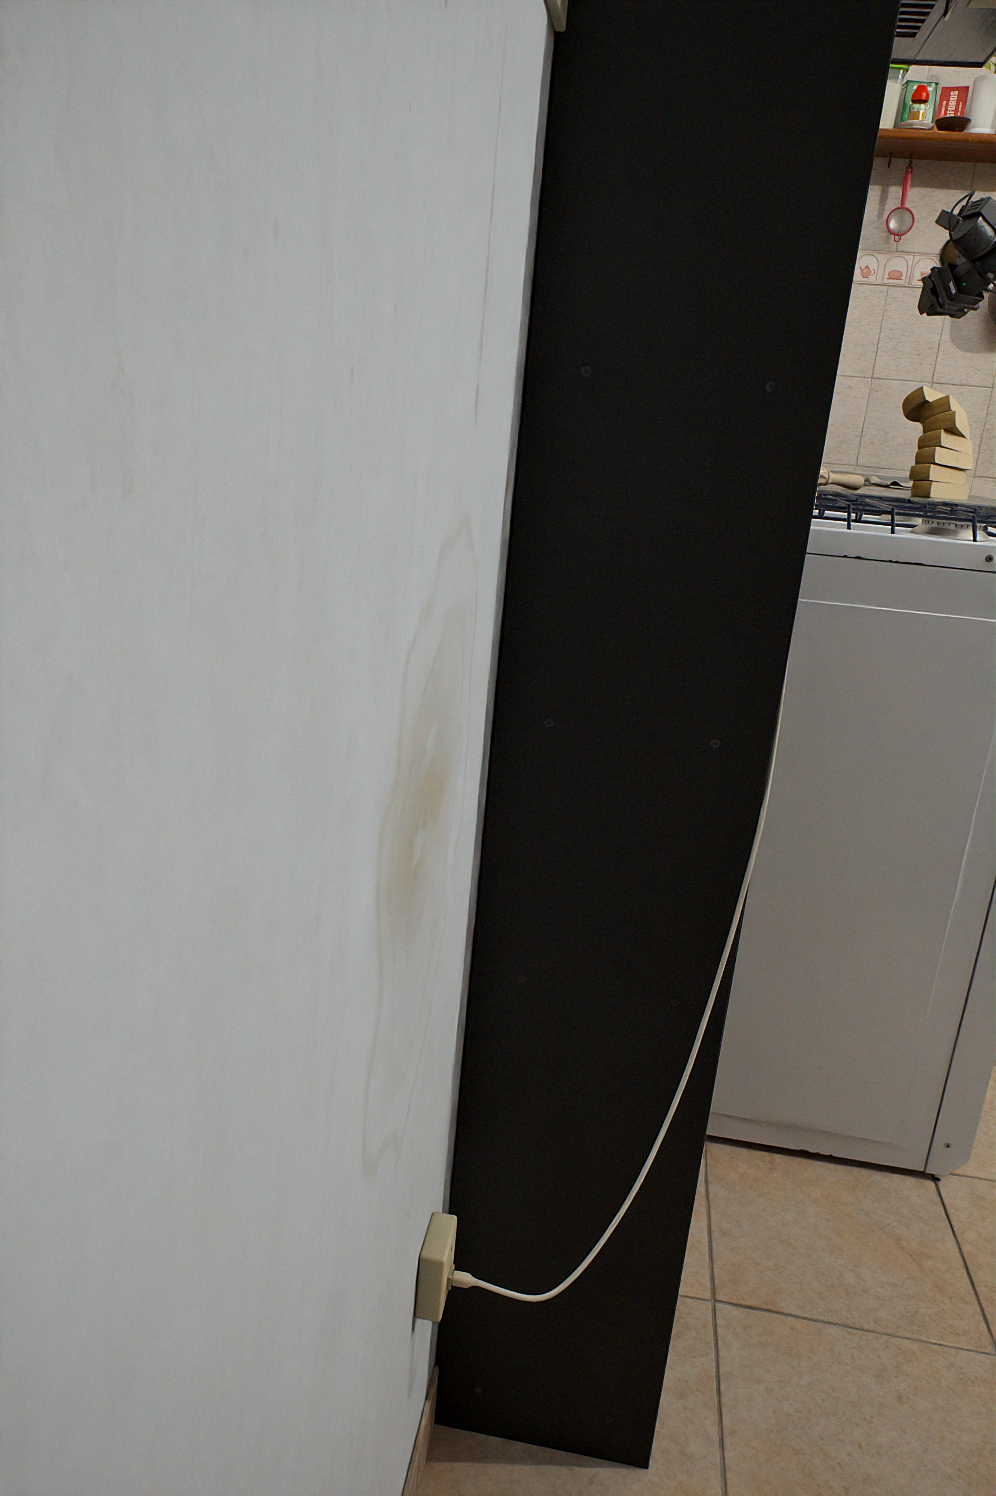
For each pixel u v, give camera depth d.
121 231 0.194
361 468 0.370
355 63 0.310
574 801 0.825
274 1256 0.389
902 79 2.609
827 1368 1.126
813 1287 1.233
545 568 0.779
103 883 0.220
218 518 0.254
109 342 0.195
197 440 0.237
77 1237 0.228
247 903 0.310
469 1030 0.897
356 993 0.469
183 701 0.247
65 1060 0.213
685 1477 0.994
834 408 2.840
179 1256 0.292
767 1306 1.200
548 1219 0.937
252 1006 0.327
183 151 0.213
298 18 0.263
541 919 0.858
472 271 0.519
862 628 1.246
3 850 0.182
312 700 0.348
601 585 0.776
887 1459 1.029
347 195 0.318
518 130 0.598
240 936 0.308
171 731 0.243
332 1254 0.489
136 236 0.200
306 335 0.298
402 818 0.521
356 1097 0.497
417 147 0.389
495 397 0.637
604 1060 0.884
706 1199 1.363
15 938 0.189
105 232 0.189
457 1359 0.997
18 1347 0.209
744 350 0.717
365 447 0.372
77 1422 0.240
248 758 0.295
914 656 1.246
